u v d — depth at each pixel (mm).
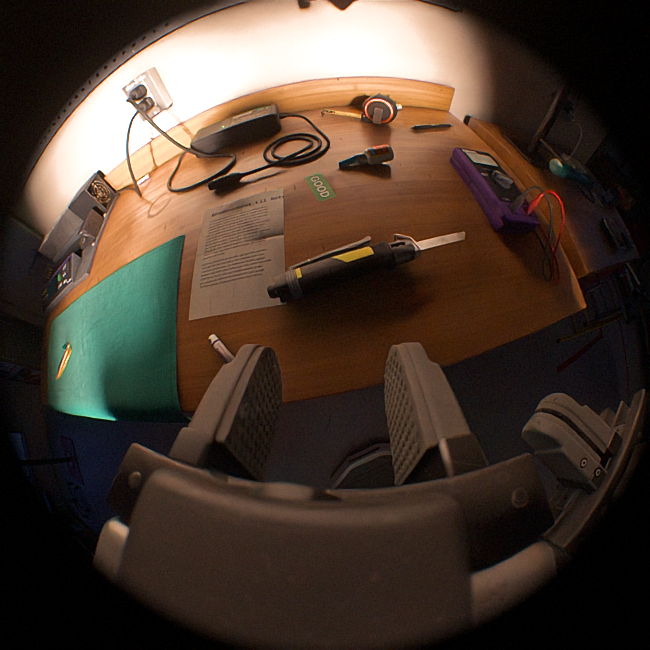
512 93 224
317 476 941
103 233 316
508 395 957
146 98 158
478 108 322
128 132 167
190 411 201
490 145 339
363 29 151
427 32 132
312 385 202
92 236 287
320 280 202
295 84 276
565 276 208
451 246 230
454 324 206
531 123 299
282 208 260
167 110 236
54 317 278
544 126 193
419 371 64
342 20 128
